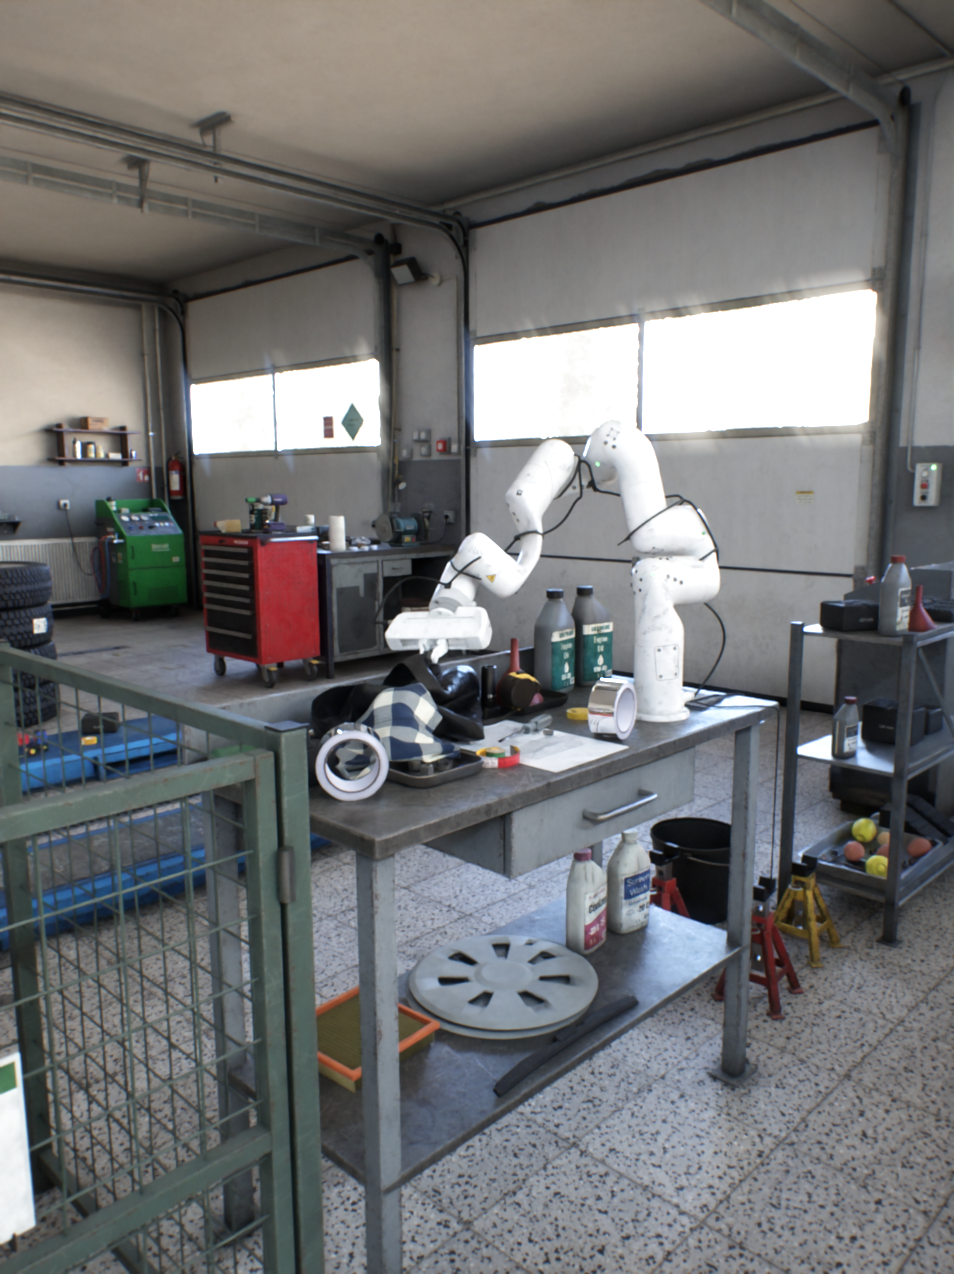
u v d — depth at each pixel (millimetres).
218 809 1601
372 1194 1408
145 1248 1026
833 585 5446
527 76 4995
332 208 7380
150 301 9610
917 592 2888
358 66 4868
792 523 5571
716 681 6046
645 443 1920
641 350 6140
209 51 4693
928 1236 1718
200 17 4350
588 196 6267
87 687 1405
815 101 5200
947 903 3072
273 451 9048
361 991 1366
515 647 1994
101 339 9769
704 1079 2172
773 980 2435
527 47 4663
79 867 3035
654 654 1876
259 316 8942
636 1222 1753
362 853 1291
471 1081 1642
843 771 3895
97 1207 1664
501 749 1615
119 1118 2046
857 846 3077
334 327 8211
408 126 5689
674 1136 1983
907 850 3126
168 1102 2098
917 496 5057
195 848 3198
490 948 2059
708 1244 1702
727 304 5686
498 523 7171
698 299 5813
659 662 1876
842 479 5337
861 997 2515
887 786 3777
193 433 10002
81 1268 1655
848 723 2888
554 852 1582
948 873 3307
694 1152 1936
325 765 1405
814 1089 2135
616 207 6133
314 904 3083
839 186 5157
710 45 4649
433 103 5346
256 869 1067
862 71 4518
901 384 5113
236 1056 1683
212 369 9600
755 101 5335
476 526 7330
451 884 3232
